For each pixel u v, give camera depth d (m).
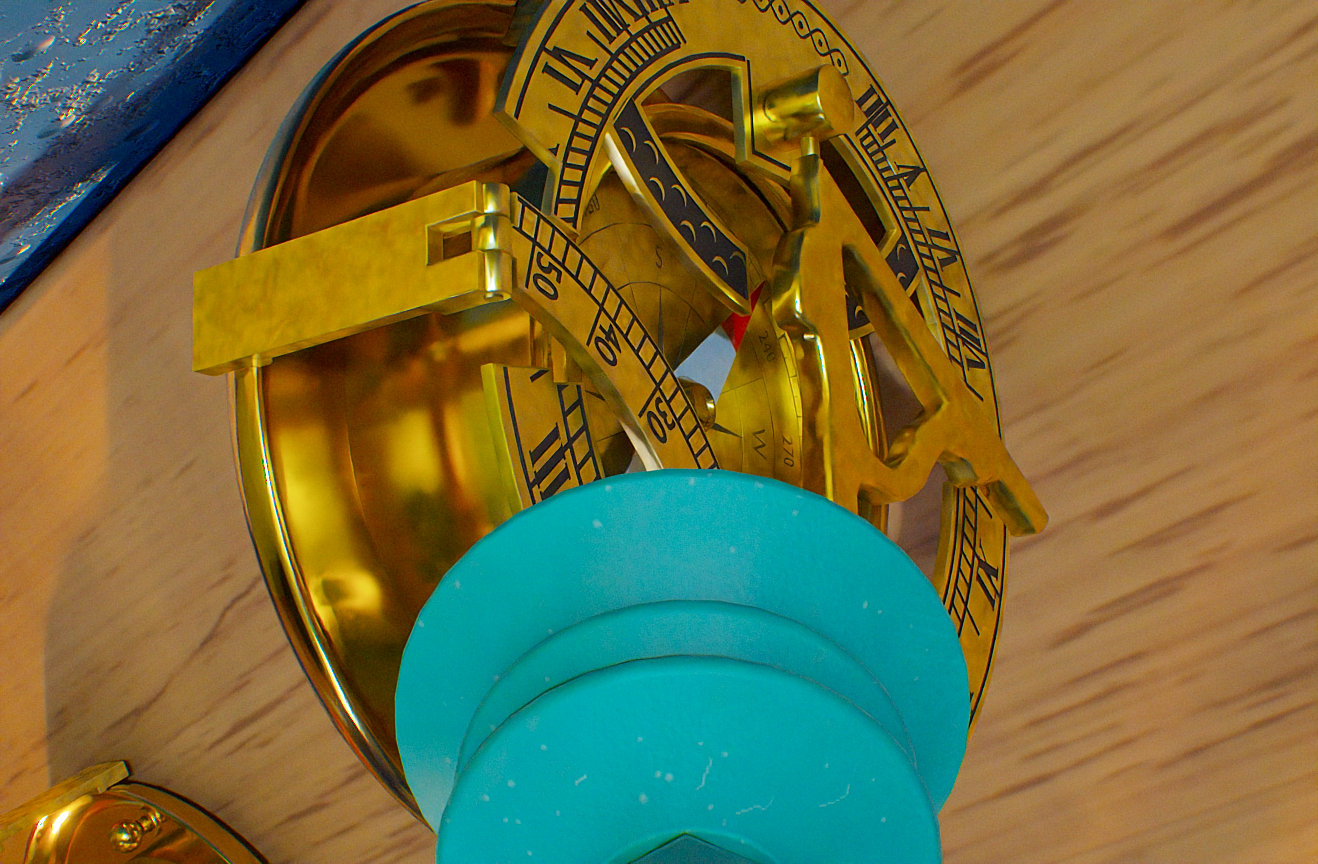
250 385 0.149
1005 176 0.193
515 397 0.139
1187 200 0.184
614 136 0.154
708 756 0.104
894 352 0.178
